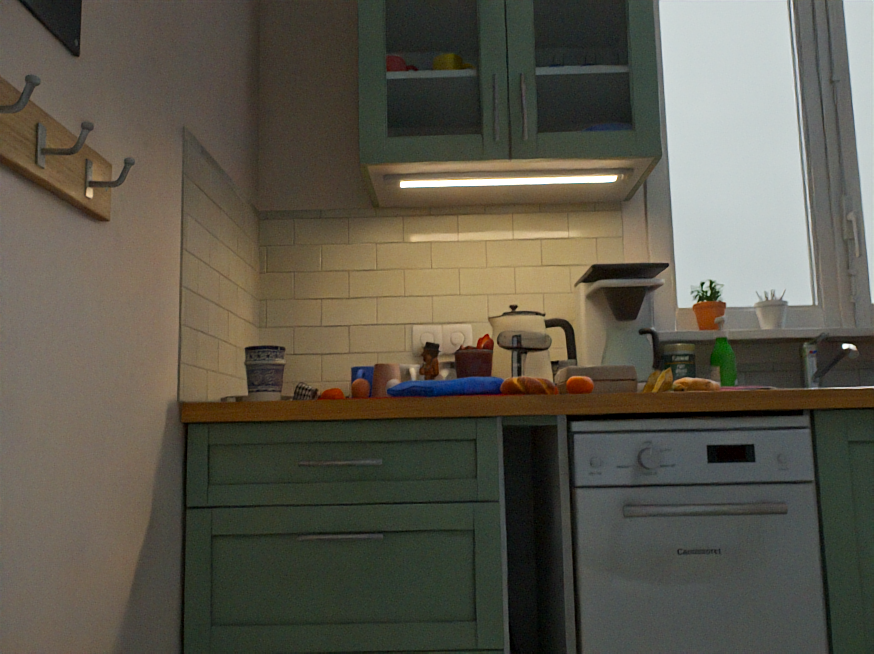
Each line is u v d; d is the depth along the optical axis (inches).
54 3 41.70
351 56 88.87
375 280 85.26
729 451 58.80
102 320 47.27
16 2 38.57
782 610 57.49
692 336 79.79
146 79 55.15
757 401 58.96
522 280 84.99
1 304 36.67
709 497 58.59
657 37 88.06
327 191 86.88
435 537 59.53
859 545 58.93
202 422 59.54
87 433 44.98
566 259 85.22
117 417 49.06
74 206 43.70
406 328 84.54
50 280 41.22
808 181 85.86
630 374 66.70
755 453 58.79
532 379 60.69
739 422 59.40
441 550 59.40
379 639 58.35
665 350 79.16
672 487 58.77
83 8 45.75
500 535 59.17
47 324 40.81
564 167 74.41
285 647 58.39
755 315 83.83
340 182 86.99
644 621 57.55
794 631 57.29
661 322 83.90
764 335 79.68
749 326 83.69
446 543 59.46
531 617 79.85
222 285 71.63
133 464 51.34
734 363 72.91
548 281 84.93
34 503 39.13
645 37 73.41
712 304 80.37
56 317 41.76
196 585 59.07
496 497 59.53
